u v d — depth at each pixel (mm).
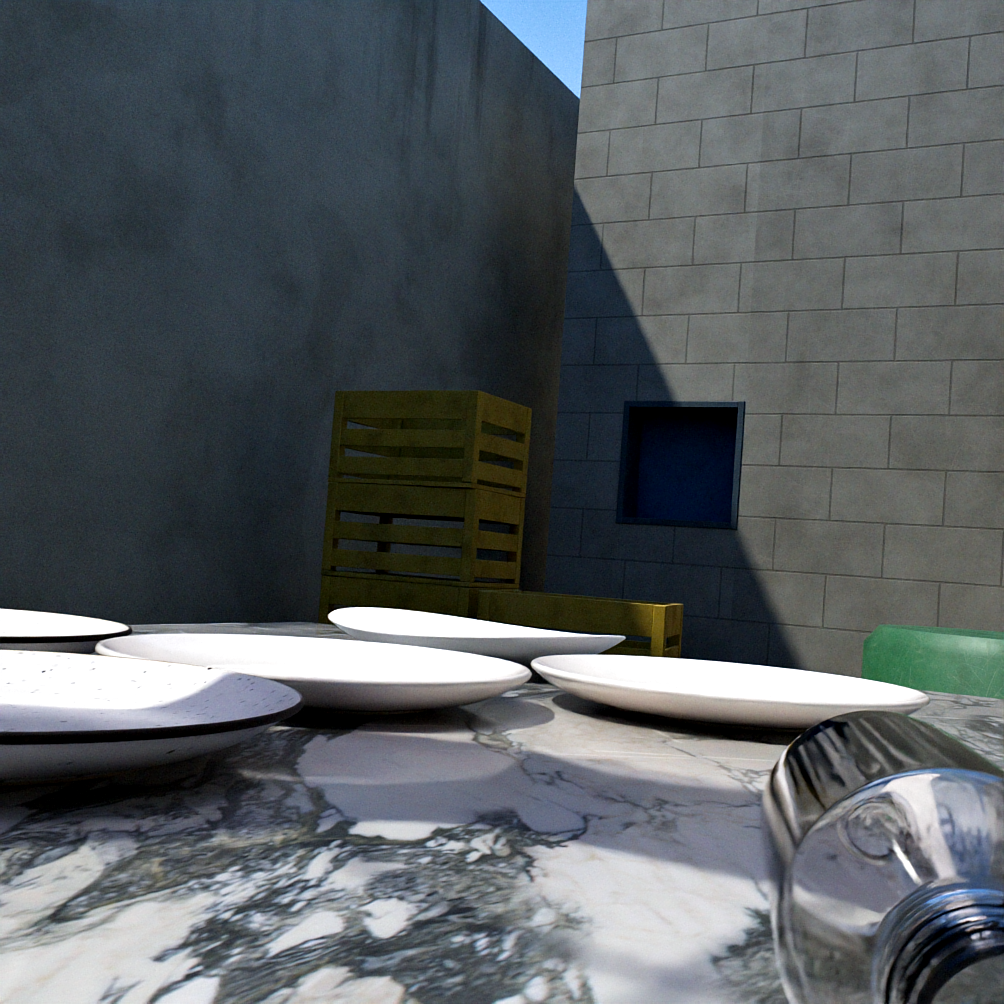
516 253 5476
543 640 686
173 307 3485
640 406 4702
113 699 424
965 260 4180
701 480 4741
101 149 3212
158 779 331
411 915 223
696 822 328
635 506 4832
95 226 3204
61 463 3134
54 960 186
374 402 3583
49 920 205
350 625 728
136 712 402
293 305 3997
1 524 2971
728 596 4476
